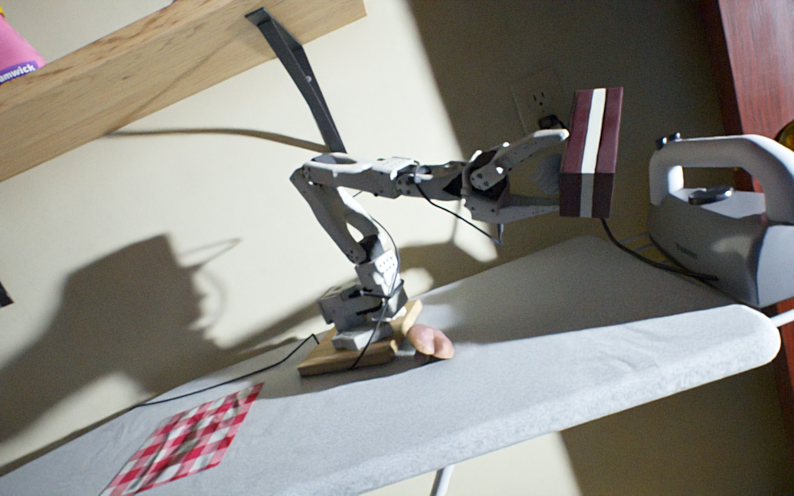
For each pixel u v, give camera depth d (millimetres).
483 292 620
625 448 827
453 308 609
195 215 723
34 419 830
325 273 745
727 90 514
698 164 455
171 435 578
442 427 380
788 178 357
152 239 734
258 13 468
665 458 831
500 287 613
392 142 687
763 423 808
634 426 814
